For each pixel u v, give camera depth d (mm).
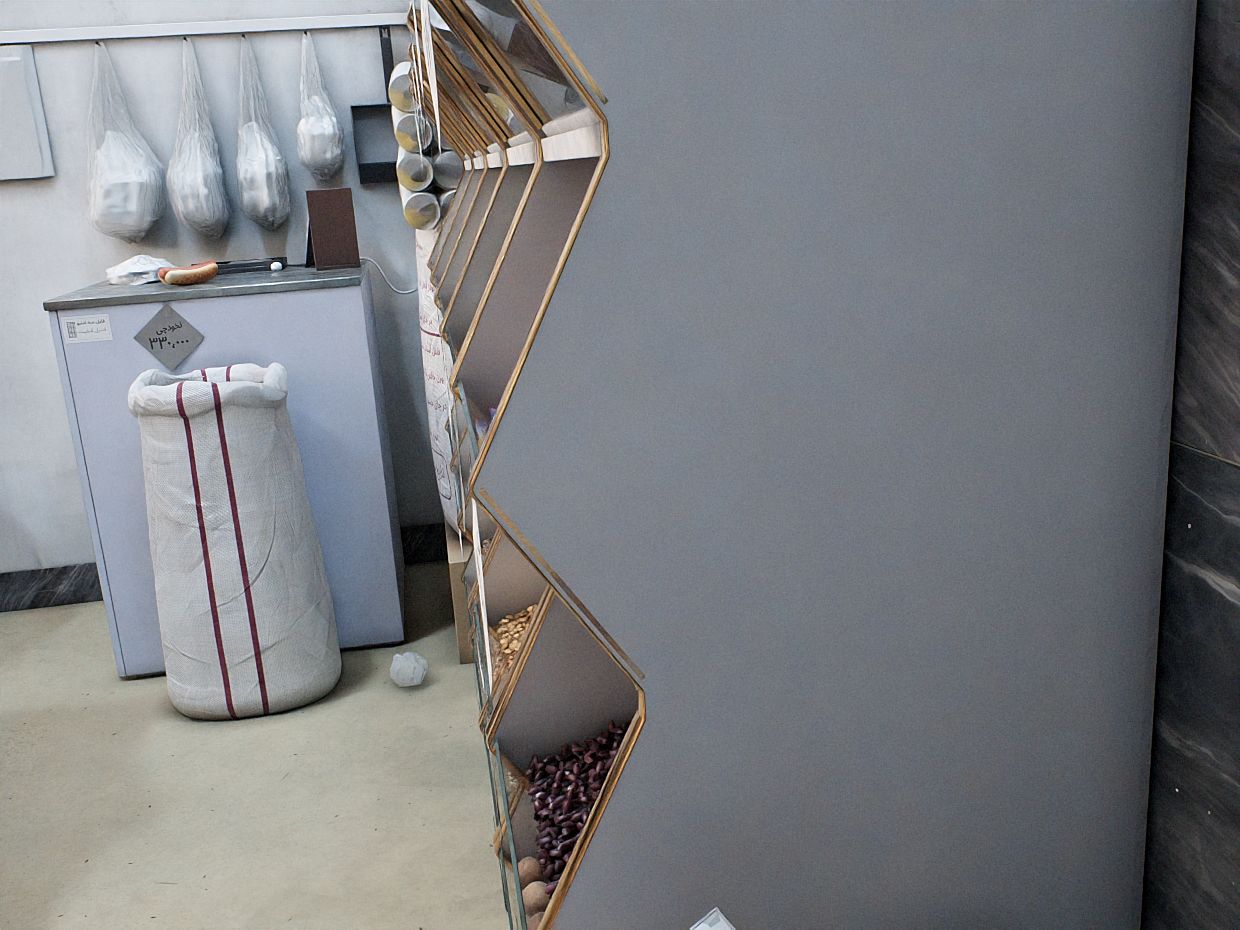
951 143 560
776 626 608
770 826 638
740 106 538
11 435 2686
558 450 564
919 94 552
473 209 1386
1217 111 562
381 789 1856
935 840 659
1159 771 669
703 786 624
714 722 616
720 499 585
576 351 553
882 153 556
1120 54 564
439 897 1569
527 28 587
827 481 593
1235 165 554
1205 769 626
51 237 2597
